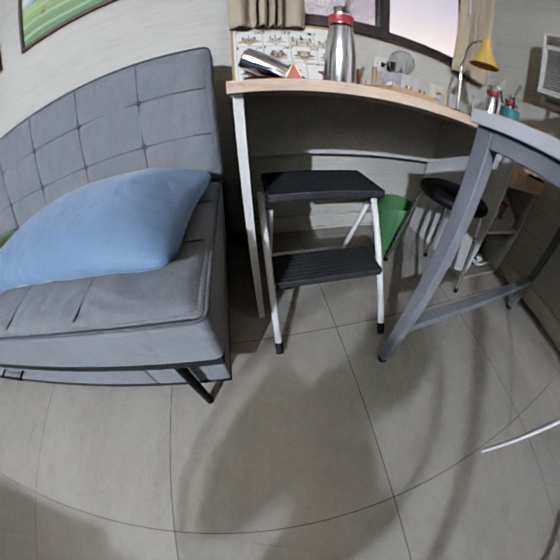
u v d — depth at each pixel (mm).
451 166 874
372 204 691
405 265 1058
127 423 546
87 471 401
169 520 356
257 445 535
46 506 254
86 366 367
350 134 873
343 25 301
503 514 246
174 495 412
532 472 297
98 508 326
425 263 1069
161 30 458
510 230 812
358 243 1190
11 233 501
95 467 419
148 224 333
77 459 419
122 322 312
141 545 281
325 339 781
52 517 236
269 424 579
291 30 532
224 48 582
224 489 441
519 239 839
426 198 1130
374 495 412
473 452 432
